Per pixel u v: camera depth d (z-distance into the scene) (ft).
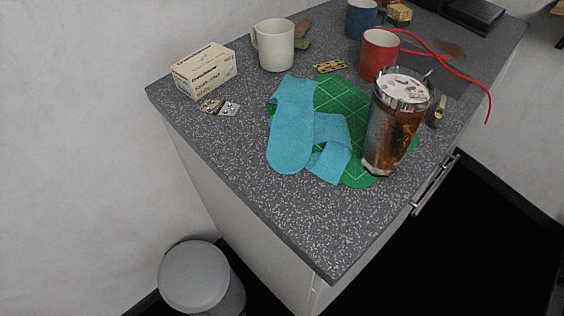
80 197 1.969
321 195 1.358
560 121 3.151
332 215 1.294
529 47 2.990
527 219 4.249
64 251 2.077
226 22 2.090
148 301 3.533
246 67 1.991
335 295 3.067
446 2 2.581
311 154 1.491
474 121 4.385
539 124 3.415
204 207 3.341
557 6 2.256
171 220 3.023
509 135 3.944
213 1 1.888
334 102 1.732
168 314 3.589
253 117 1.680
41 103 1.375
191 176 2.702
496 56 2.173
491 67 2.049
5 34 1.092
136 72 1.799
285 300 3.033
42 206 1.716
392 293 3.736
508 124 3.863
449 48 2.187
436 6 2.570
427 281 3.797
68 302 2.410
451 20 2.540
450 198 4.624
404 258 4.044
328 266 1.152
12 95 1.234
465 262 3.911
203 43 2.065
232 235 2.929
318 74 1.920
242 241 2.631
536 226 4.149
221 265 2.861
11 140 1.342
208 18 1.954
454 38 2.316
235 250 3.656
